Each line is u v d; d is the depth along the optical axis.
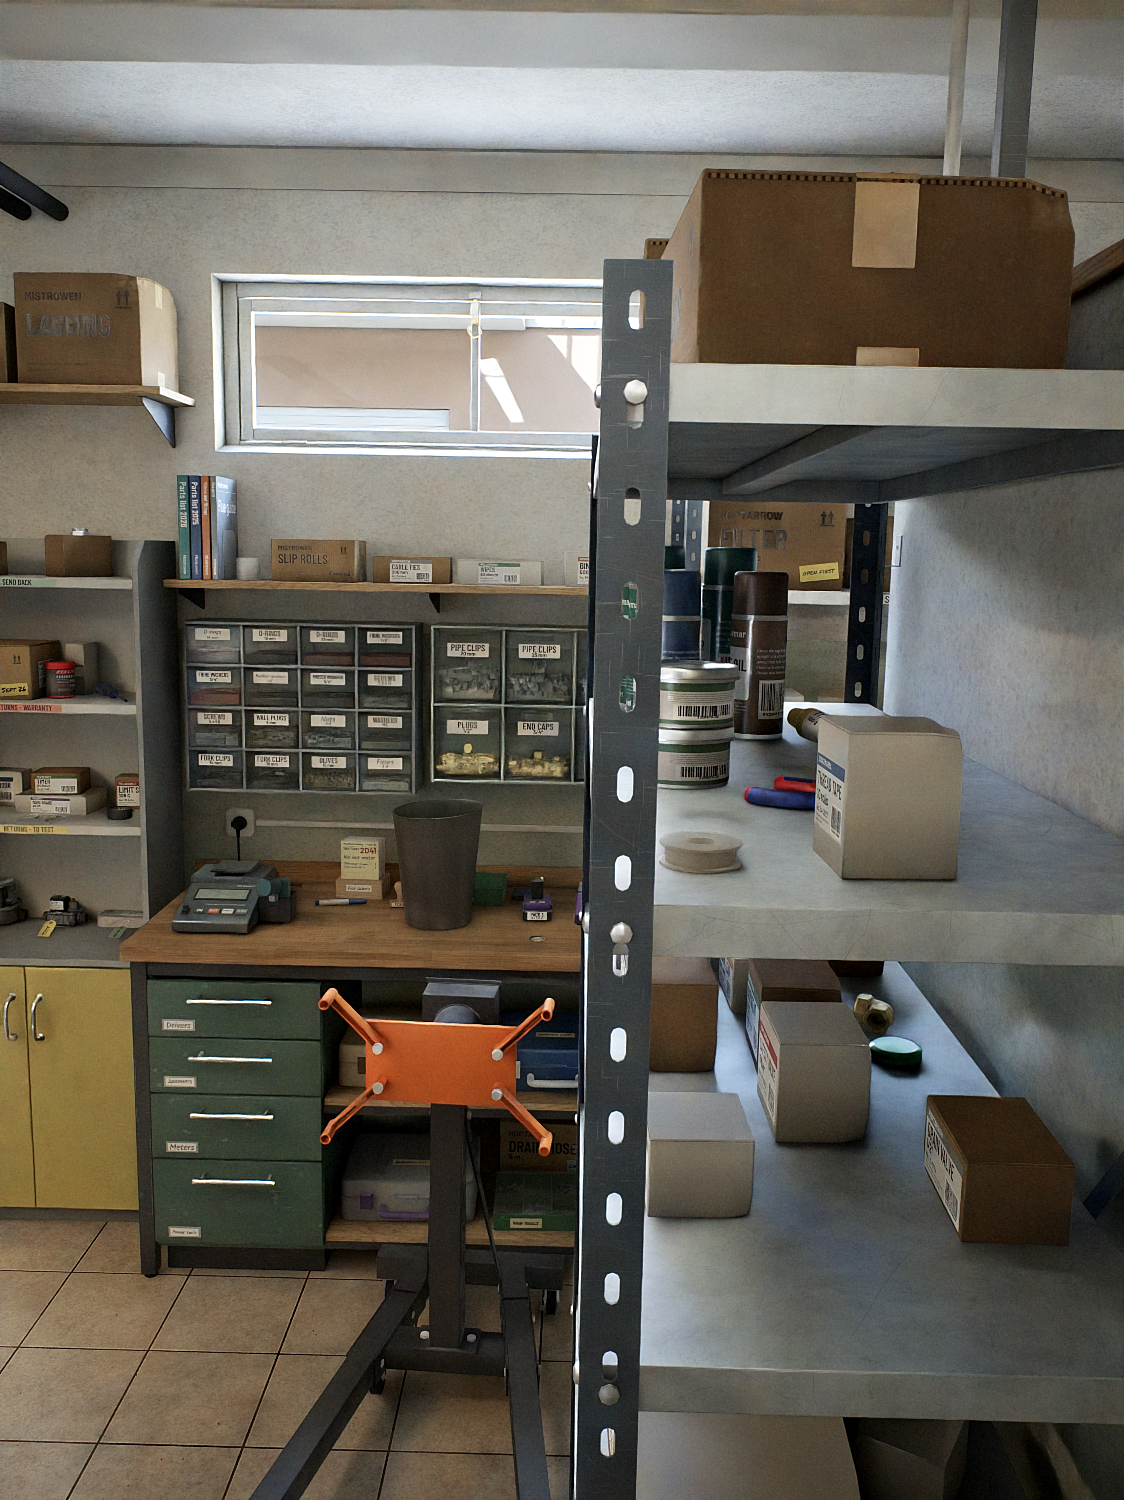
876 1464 1.000
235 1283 3.116
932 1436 1.003
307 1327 2.945
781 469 1.119
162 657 3.328
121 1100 3.281
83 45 1.942
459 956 2.958
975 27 1.815
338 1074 3.194
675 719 1.014
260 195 3.294
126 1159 3.306
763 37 1.864
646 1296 0.797
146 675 3.208
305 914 3.247
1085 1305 0.797
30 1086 3.284
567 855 3.553
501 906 3.353
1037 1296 0.805
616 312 0.636
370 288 3.422
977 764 1.174
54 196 3.302
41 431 3.395
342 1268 3.189
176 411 3.382
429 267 3.316
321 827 3.551
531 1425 2.417
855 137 3.050
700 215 0.844
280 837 3.557
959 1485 1.028
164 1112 3.050
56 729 3.491
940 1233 0.878
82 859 3.547
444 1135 2.576
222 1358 2.827
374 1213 3.166
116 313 3.075
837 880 0.745
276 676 3.317
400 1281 2.883
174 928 3.062
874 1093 1.105
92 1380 2.745
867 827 0.743
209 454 3.398
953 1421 1.022
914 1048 1.175
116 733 3.490
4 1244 3.269
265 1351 2.855
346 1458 2.525
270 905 3.148
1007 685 1.185
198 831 3.558
